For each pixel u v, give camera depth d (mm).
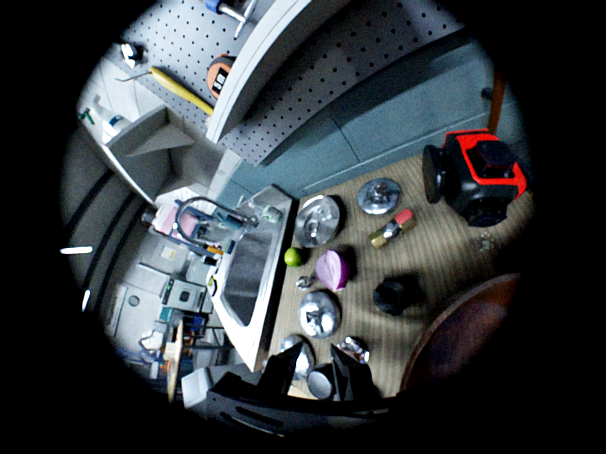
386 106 170
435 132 170
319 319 168
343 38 92
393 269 163
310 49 112
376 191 237
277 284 330
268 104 194
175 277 1962
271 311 283
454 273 92
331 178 366
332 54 113
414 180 204
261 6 64
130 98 160
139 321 1086
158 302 1659
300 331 199
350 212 289
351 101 182
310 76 146
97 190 597
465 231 102
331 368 77
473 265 75
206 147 335
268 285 322
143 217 1141
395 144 226
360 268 204
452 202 109
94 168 507
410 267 145
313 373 74
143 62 88
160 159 331
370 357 99
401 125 188
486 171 60
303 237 336
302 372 120
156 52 83
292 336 188
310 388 61
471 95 80
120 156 143
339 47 103
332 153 290
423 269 128
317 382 64
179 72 130
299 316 205
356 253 227
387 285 143
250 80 102
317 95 169
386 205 210
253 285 637
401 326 104
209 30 82
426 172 152
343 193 338
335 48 106
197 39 89
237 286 574
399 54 86
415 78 113
